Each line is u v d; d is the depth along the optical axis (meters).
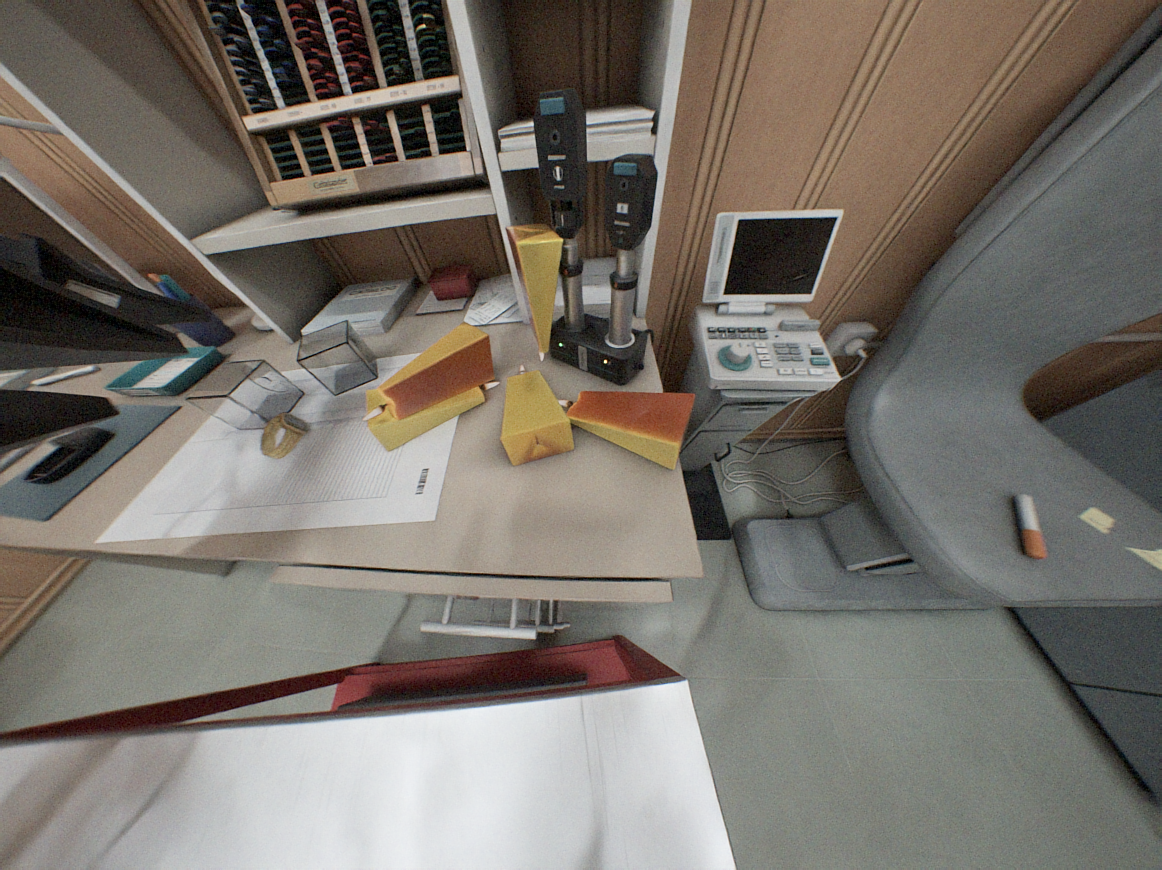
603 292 0.496
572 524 0.283
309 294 0.581
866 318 0.697
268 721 0.229
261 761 0.207
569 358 0.413
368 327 0.531
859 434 0.611
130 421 0.447
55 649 0.888
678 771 0.189
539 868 0.168
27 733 0.276
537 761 0.198
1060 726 0.605
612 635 0.811
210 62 0.301
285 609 0.918
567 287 0.347
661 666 0.280
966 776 0.578
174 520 0.322
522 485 0.314
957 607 0.747
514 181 0.391
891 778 0.590
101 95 0.309
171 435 0.419
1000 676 0.668
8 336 0.063
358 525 0.299
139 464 0.386
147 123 0.346
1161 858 0.487
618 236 0.266
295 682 0.562
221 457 0.379
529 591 0.251
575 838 0.174
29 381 0.567
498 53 0.319
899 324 0.521
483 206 0.358
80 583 1.026
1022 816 0.537
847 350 0.715
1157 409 0.517
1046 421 0.663
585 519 0.285
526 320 0.502
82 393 0.524
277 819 0.188
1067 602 0.379
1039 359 0.509
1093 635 0.593
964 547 0.433
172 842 0.183
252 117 0.329
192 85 0.388
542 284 0.315
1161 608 0.514
